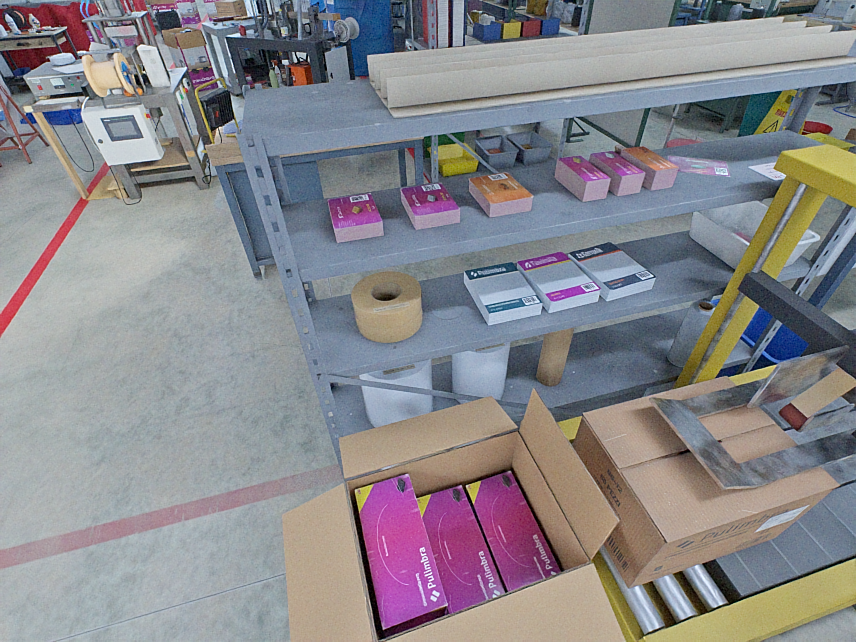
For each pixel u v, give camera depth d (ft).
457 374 4.511
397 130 2.410
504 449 3.419
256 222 8.991
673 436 3.196
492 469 3.569
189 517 5.801
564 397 4.784
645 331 5.503
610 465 3.118
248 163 2.306
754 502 2.823
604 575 3.481
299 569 2.746
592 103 2.609
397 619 2.490
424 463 3.194
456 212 3.132
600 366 5.097
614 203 3.336
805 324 3.232
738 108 15.089
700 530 2.705
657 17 10.441
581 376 4.995
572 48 2.967
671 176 3.438
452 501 3.370
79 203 12.732
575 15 13.815
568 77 2.676
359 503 2.995
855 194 2.767
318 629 2.484
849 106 16.370
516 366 5.136
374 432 3.471
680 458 3.066
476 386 4.459
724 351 4.379
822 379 3.116
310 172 8.633
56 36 21.591
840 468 3.882
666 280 4.222
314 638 2.462
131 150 11.598
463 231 3.100
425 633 2.364
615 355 5.218
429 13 7.311
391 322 3.556
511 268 4.218
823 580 3.243
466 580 2.959
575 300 3.923
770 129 12.947
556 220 3.175
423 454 3.150
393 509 2.958
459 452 3.243
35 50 24.953
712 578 3.438
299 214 3.355
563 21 14.430
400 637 2.347
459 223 3.184
